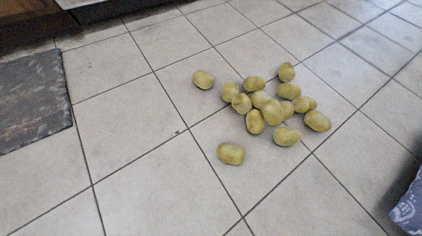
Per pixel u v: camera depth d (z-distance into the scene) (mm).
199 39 645
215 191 370
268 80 558
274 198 371
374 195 389
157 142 420
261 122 403
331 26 759
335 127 479
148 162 393
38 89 466
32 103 442
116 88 498
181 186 371
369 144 457
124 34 630
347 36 725
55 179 361
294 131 394
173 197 358
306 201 372
